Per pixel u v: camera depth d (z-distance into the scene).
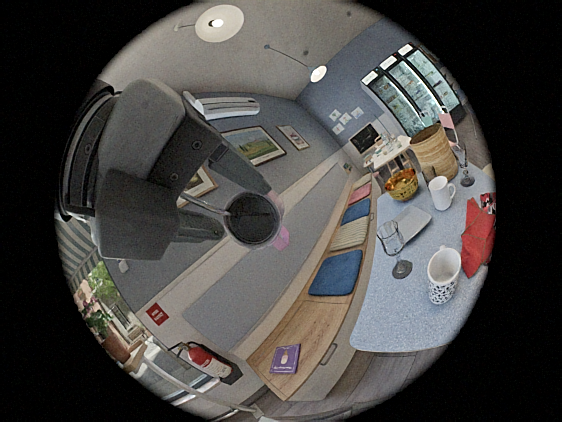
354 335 0.197
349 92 2.316
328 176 1.916
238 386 0.352
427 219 0.254
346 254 0.897
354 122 2.735
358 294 0.628
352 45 1.274
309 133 2.472
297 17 0.541
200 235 0.112
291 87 2.613
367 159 2.671
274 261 0.936
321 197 1.565
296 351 0.439
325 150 2.499
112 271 0.344
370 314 0.220
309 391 0.208
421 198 0.347
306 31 0.904
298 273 1.017
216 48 0.786
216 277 0.745
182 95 1.180
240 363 0.499
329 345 0.386
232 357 0.507
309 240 1.177
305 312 0.713
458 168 0.167
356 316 0.551
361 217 1.193
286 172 1.516
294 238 1.111
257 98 2.109
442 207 0.206
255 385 0.403
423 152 0.283
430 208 0.273
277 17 0.518
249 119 1.625
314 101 3.008
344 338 0.447
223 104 1.199
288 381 0.266
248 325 0.634
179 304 0.542
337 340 0.425
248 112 1.561
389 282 0.254
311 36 1.052
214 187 0.970
